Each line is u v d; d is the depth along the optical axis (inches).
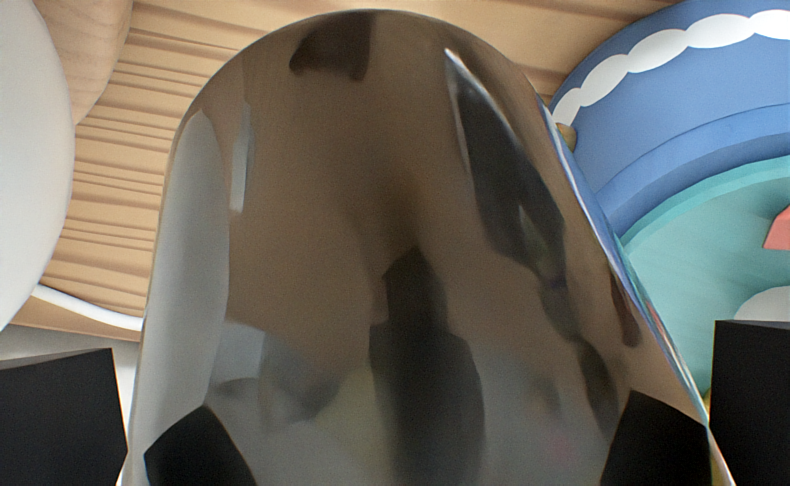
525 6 9.71
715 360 3.03
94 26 8.80
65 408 2.64
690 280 8.60
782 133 7.78
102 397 2.96
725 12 9.06
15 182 6.42
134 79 10.43
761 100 7.95
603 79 9.40
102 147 11.10
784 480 2.50
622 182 8.34
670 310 8.89
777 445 2.53
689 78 8.53
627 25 9.83
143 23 9.94
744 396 2.77
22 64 6.53
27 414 2.41
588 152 9.00
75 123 9.71
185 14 9.86
